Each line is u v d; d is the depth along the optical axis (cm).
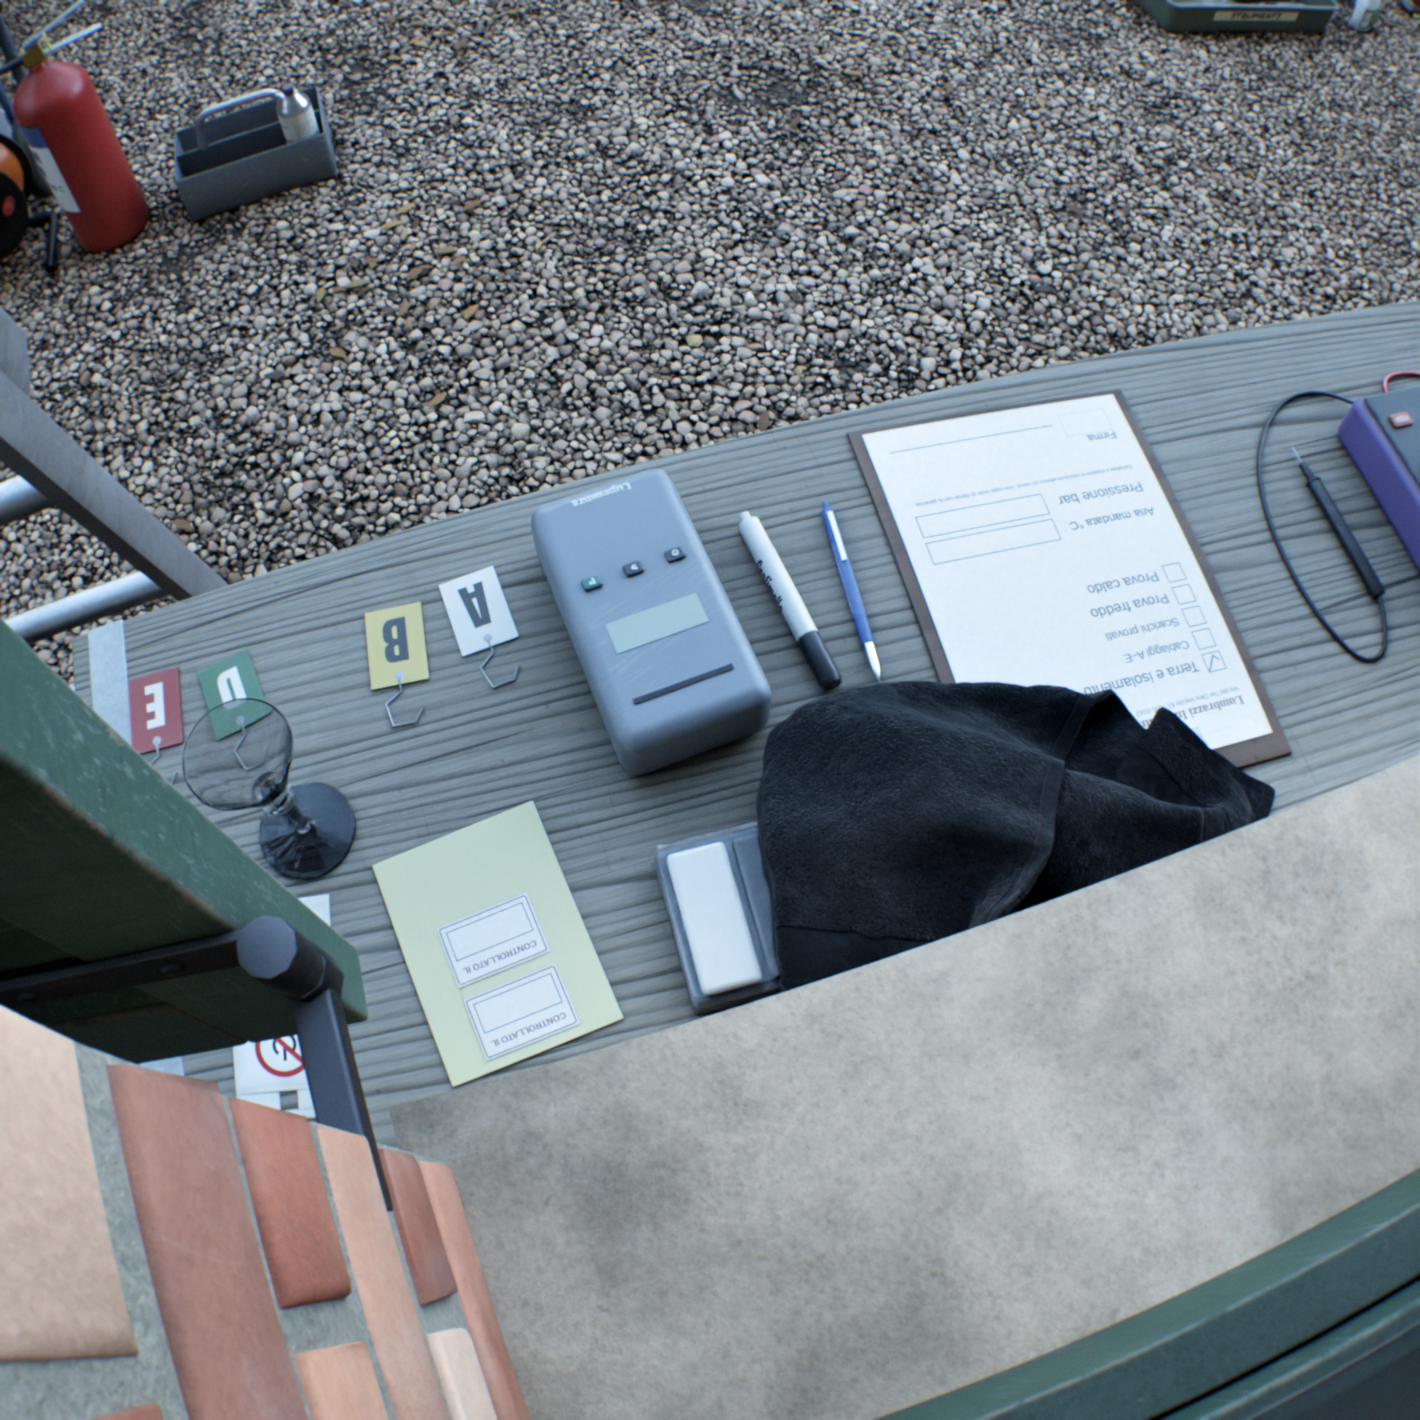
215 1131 24.2
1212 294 191.3
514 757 76.6
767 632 79.9
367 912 72.5
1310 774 75.1
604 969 71.0
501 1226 49.3
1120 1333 43.9
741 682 72.3
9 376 74.0
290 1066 68.5
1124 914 54.4
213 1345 19.7
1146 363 89.4
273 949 36.6
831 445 86.0
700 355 185.7
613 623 74.0
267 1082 68.1
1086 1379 39.3
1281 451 86.0
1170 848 70.0
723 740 75.0
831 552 82.3
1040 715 75.2
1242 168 208.0
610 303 190.2
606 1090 51.7
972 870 66.2
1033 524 82.7
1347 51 228.4
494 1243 49.0
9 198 183.5
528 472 176.3
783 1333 47.2
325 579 82.2
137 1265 18.8
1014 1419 38.8
